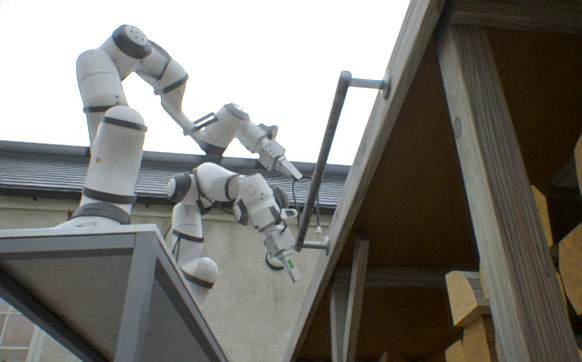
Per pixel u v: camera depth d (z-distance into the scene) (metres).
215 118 1.753
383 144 0.826
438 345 1.778
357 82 0.759
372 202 1.050
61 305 1.306
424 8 0.633
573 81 0.800
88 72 1.415
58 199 4.680
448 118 0.857
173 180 2.039
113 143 1.279
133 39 1.498
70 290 1.236
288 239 1.662
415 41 0.664
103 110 1.387
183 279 1.207
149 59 1.614
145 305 0.955
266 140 1.831
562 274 0.575
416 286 1.270
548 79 0.794
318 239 4.832
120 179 1.278
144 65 1.612
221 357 1.581
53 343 4.060
